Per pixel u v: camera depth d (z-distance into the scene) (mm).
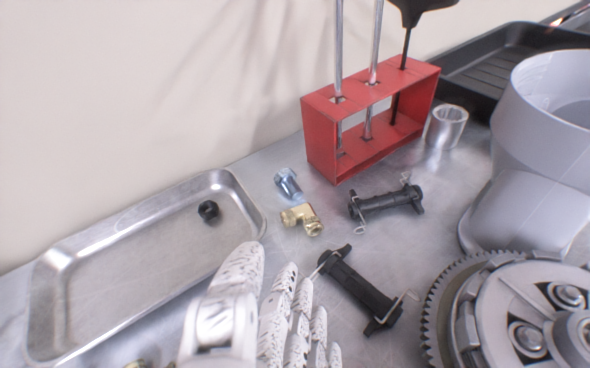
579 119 314
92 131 318
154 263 313
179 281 295
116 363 259
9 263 353
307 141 384
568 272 199
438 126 384
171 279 297
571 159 208
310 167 411
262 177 408
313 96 339
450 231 314
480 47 551
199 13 308
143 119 341
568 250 284
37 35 249
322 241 323
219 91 374
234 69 367
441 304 225
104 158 342
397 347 243
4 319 301
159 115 349
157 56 310
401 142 421
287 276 163
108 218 332
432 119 391
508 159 255
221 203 364
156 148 372
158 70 318
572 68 280
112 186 369
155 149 372
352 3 407
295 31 384
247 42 356
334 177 365
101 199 371
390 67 368
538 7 717
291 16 368
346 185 379
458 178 365
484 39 545
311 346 156
